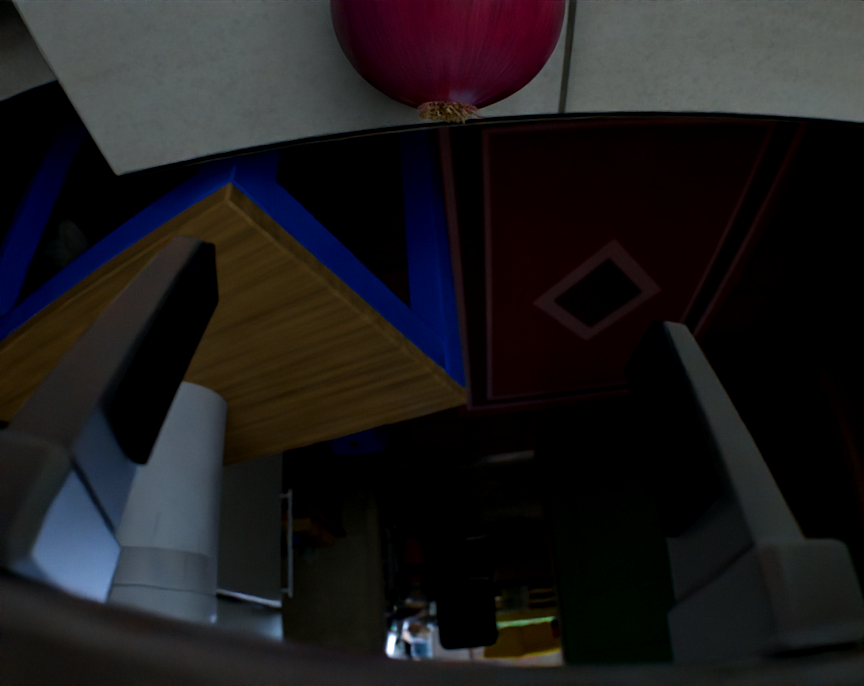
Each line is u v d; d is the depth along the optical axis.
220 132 0.242
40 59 0.308
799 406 2.261
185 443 0.424
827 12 0.186
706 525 0.058
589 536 2.793
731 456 0.058
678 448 0.064
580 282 1.725
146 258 0.307
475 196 1.371
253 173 0.304
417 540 5.068
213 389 0.462
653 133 1.198
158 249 0.302
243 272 0.329
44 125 0.936
